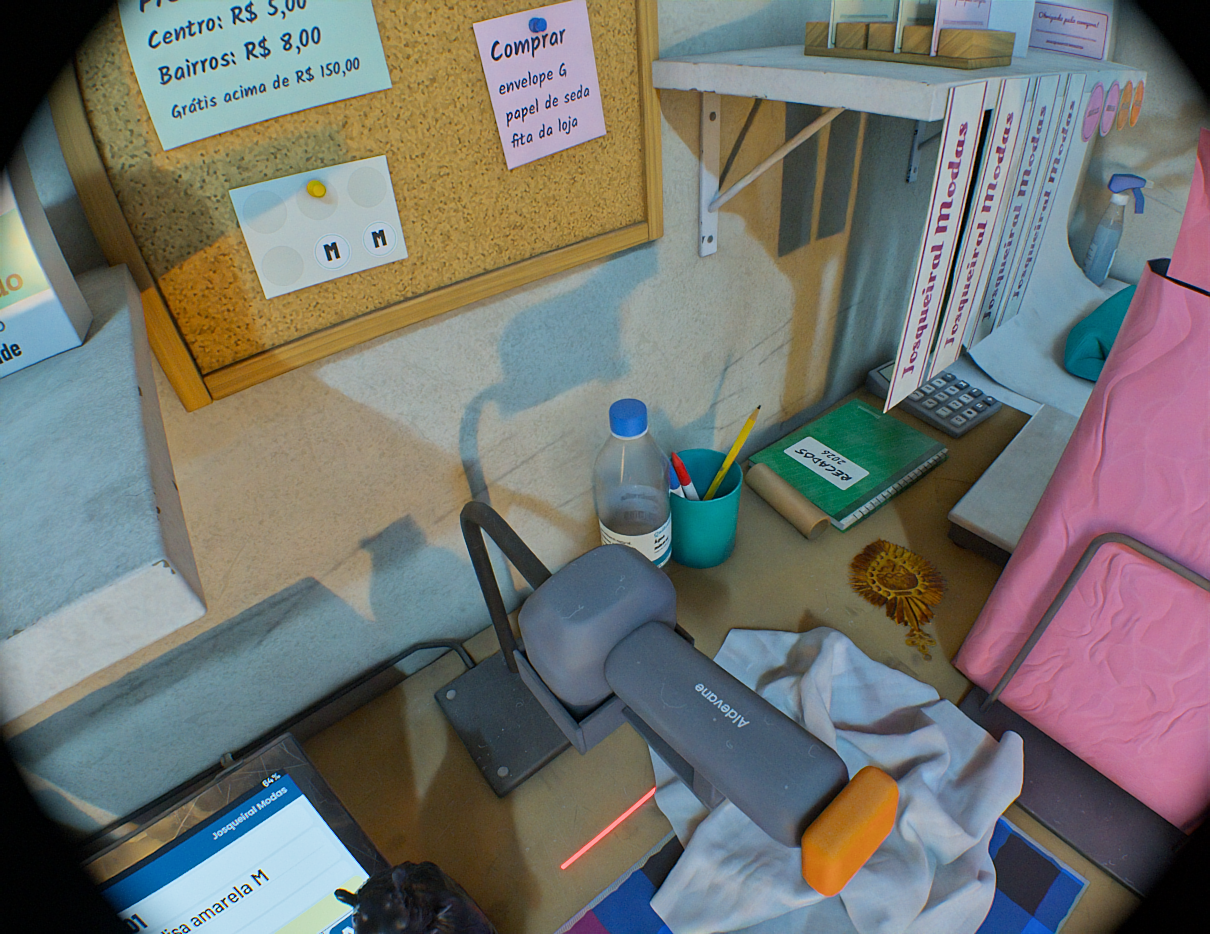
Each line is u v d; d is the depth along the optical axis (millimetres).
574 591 248
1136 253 1153
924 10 341
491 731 469
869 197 659
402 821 425
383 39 288
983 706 452
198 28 232
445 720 490
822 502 649
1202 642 299
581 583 251
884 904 342
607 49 371
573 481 562
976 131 303
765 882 358
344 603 456
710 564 598
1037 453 642
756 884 359
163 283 277
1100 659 362
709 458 603
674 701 212
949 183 309
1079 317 1037
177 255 275
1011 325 967
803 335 704
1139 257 1151
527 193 386
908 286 826
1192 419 266
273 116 273
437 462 451
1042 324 999
